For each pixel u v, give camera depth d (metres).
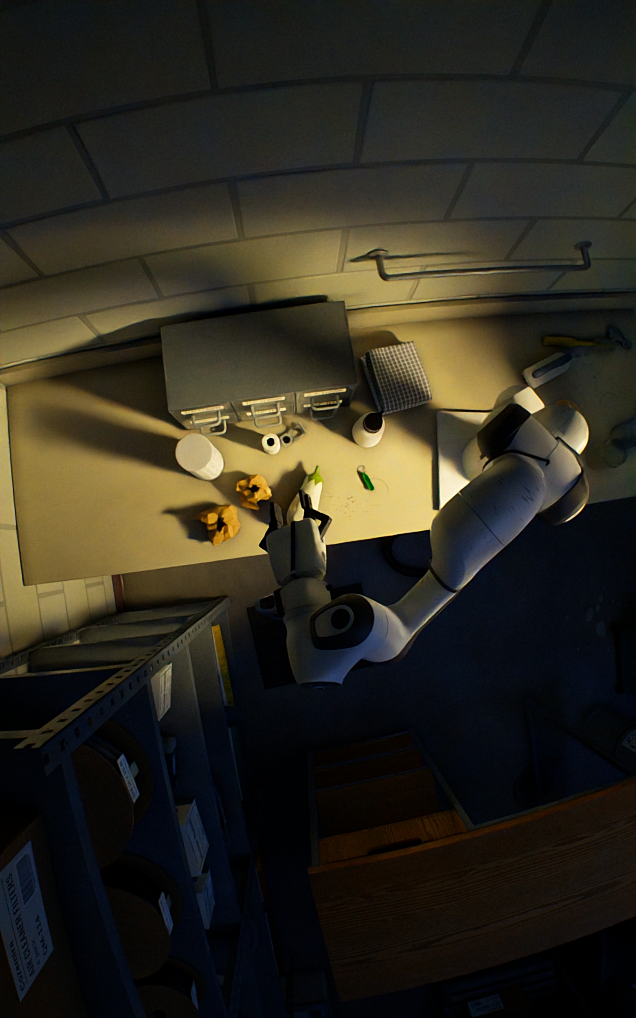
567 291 1.479
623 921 1.530
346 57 0.589
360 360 1.549
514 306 1.509
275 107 0.671
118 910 0.888
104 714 0.792
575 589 2.455
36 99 0.559
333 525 1.529
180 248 1.020
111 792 0.882
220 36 0.528
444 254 1.196
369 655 0.899
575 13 0.513
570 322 1.585
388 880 1.401
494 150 0.814
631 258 1.269
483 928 1.401
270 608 0.974
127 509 1.511
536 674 2.430
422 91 0.665
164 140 0.700
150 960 0.884
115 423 1.521
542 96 0.677
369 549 2.431
